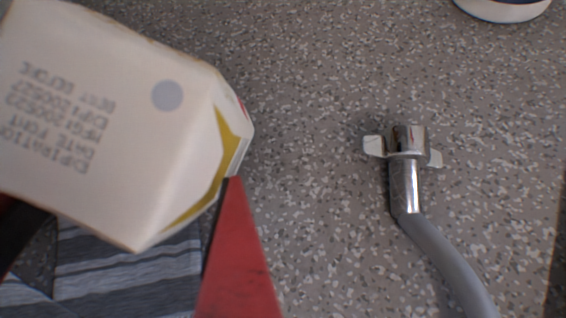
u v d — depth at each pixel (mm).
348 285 196
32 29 70
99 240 210
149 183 71
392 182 207
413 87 255
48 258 208
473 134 236
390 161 212
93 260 205
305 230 210
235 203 89
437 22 283
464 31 278
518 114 241
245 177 228
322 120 245
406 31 280
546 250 200
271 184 225
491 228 207
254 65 270
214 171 86
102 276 200
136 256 205
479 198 215
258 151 236
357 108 249
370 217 213
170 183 71
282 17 292
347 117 245
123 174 71
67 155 71
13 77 70
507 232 205
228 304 62
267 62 271
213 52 278
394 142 205
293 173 228
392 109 247
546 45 268
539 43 270
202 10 300
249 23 291
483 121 240
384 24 284
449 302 190
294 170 229
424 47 272
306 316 189
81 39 71
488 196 216
